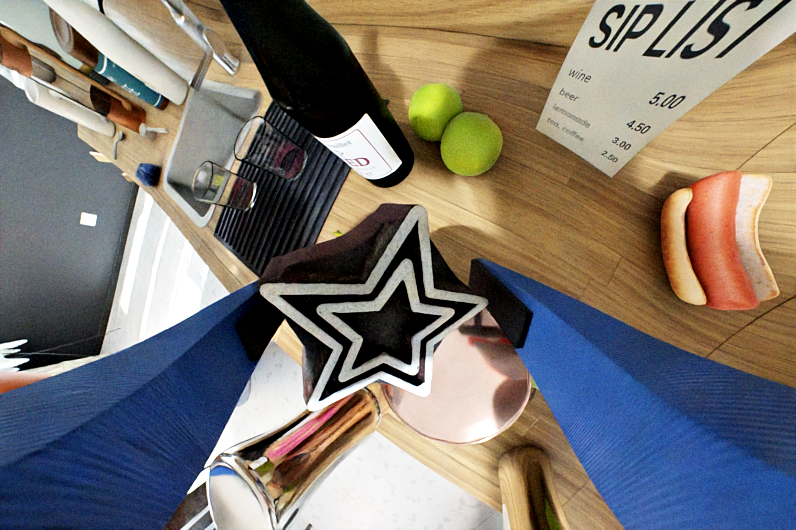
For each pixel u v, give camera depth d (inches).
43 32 24.85
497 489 9.81
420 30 11.22
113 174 100.51
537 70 9.13
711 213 6.16
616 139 6.95
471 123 7.85
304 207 13.45
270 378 20.31
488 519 13.49
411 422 6.47
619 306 8.25
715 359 7.04
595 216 8.59
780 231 6.68
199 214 18.70
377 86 12.17
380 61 12.13
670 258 6.89
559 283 9.19
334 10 12.50
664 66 5.26
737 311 6.89
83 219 100.73
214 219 17.53
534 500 6.38
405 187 11.55
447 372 6.14
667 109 5.65
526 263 9.67
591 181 8.58
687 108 5.47
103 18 17.22
